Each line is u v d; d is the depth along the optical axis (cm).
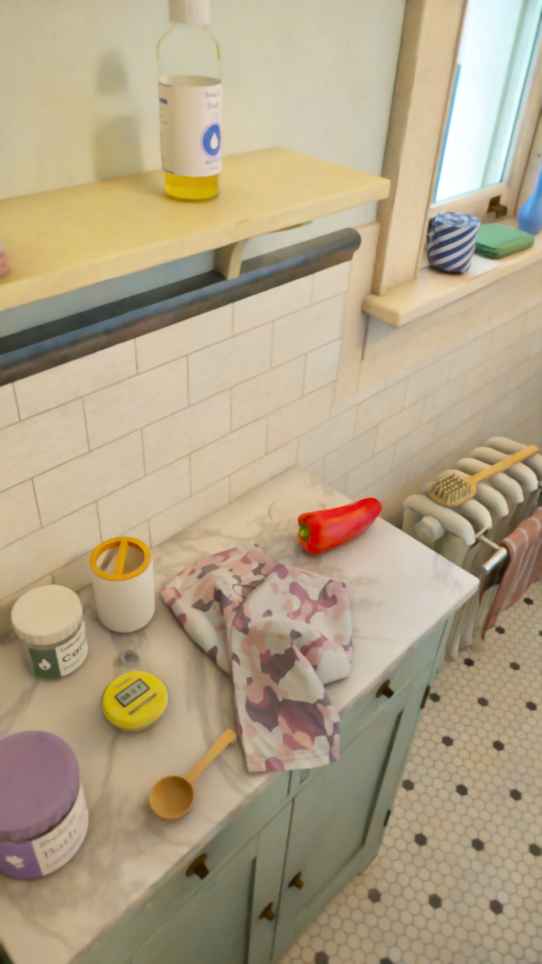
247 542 102.7
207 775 74.8
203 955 97.5
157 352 84.2
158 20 66.1
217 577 94.3
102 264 54.2
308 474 116.3
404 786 165.9
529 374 179.4
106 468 87.3
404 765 128.9
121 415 84.9
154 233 58.7
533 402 192.1
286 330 99.9
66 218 60.3
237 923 102.1
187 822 70.8
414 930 142.3
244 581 96.4
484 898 147.7
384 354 122.5
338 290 104.3
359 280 106.7
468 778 168.4
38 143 63.5
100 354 78.3
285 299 96.5
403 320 107.4
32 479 79.7
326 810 107.8
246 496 111.0
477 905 146.6
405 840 156.2
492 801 164.3
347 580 98.0
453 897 147.5
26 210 61.3
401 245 109.1
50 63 60.9
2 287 49.3
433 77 95.5
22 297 50.7
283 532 105.0
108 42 63.7
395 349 124.4
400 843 155.6
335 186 71.9
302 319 101.4
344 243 97.9
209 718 80.1
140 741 77.4
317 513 99.7
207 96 60.2
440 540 163.2
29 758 64.6
